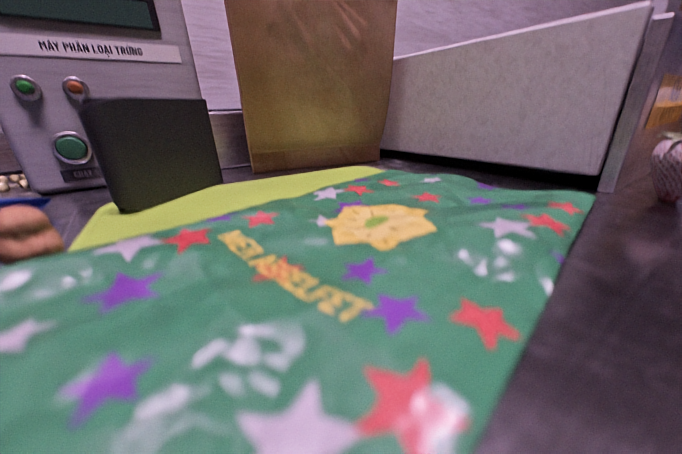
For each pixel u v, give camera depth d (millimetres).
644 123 228
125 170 214
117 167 209
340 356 82
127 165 215
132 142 217
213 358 87
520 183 280
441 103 346
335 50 313
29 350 87
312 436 63
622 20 209
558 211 177
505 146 299
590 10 1415
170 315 103
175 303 111
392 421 65
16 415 70
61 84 275
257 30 282
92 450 63
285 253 150
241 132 401
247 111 318
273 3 276
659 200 220
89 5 269
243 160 414
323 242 157
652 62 203
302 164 386
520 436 68
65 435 66
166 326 98
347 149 401
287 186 291
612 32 215
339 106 351
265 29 284
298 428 65
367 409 68
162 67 315
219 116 379
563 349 91
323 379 76
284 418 67
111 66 292
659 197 218
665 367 84
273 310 107
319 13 292
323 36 303
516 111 282
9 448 64
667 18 192
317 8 289
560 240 143
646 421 70
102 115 196
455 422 67
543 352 90
